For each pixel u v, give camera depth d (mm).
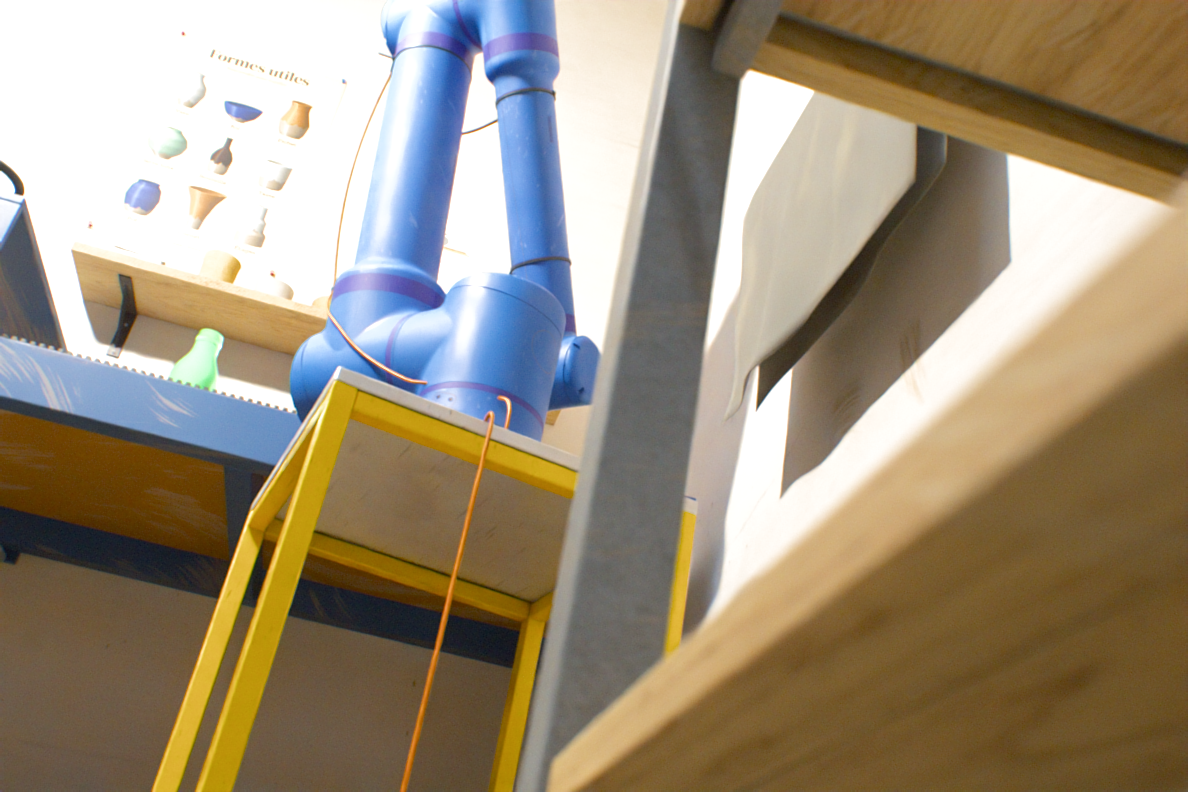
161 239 2468
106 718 2003
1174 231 128
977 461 158
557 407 1645
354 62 2835
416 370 1414
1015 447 149
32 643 2030
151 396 1584
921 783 283
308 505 1050
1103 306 138
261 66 2754
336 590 2140
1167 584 170
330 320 1530
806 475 1402
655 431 477
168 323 2382
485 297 1408
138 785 1967
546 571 1446
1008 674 211
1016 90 622
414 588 2081
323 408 1109
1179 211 128
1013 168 1072
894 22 586
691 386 492
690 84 577
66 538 2060
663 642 435
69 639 2048
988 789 278
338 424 1095
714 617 259
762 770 296
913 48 598
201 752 2017
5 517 2050
